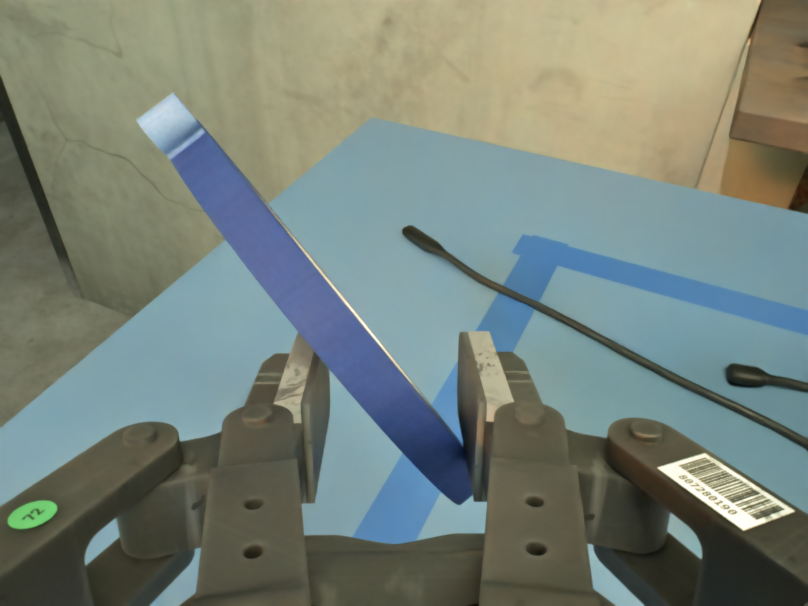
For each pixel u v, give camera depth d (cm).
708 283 50.4
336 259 51.9
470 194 59.7
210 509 8.5
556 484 9.0
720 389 42.1
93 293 186.0
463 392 14.9
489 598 6.8
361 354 12.7
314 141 121.0
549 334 45.8
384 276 50.4
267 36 112.3
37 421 39.2
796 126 58.6
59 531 8.9
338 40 107.0
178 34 120.2
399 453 37.9
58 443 38.0
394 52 104.0
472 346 14.6
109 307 186.7
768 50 71.5
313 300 12.6
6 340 176.8
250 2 109.9
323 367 14.8
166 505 10.8
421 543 8.9
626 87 92.0
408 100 107.8
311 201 58.3
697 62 86.4
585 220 56.8
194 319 46.3
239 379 42.1
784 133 59.3
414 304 48.0
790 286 50.3
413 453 13.7
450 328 46.1
